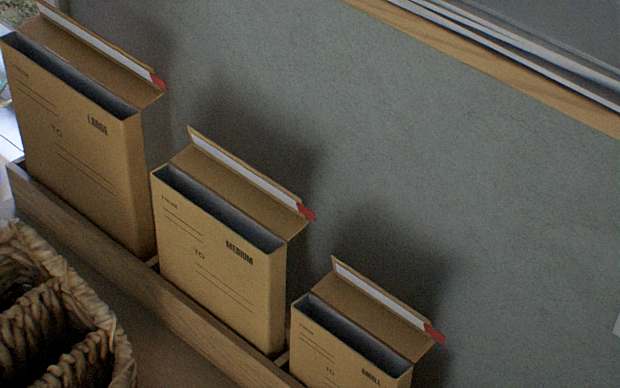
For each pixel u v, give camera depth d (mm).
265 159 1384
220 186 1254
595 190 995
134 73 1310
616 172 965
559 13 668
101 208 1434
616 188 975
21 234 1226
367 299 1194
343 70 1171
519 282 1146
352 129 1216
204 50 1351
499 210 1108
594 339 1108
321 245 1397
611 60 628
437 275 1247
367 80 1150
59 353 1311
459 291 1233
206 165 1279
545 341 1168
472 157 1094
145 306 1458
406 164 1179
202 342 1382
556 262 1087
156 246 1462
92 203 1447
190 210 1247
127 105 1288
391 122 1159
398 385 1127
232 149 1431
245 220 1229
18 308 1201
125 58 1293
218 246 1244
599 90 630
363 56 1134
